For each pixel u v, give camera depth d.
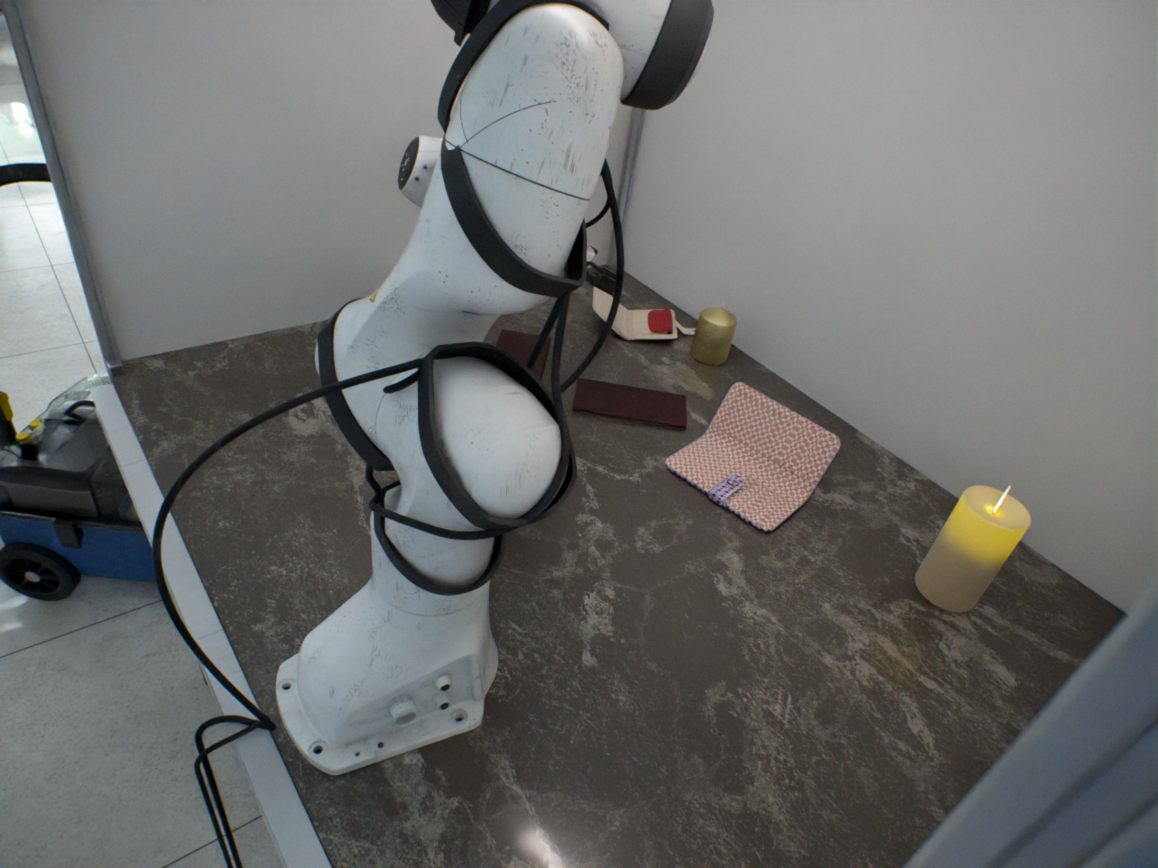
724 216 1.379
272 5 1.004
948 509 1.142
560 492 0.585
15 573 1.631
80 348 2.437
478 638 0.732
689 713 0.803
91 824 1.343
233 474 0.989
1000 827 0.092
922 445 1.191
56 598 1.674
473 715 0.755
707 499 1.082
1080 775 0.082
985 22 0.951
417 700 0.725
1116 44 0.852
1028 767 0.087
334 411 0.605
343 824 0.666
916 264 1.114
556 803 0.707
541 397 0.593
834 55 1.123
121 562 1.625
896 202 1.112
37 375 2.300
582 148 0.497
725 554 1.000
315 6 1.035
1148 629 0.072
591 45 0.475
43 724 1.470
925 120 1.045
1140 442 0.946
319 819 0.667
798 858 0.698
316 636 0.730
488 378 0.554
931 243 1.088
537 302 0.553
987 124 0.983
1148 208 0.872
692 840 0.698
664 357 1.379
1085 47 0.876
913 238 1.107
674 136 1.421
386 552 0.642
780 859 0.695
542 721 0.772
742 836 0.707
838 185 1.179
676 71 0.558
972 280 1.056
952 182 1.040
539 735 0.759
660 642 0.871
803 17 1.145
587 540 0.984
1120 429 0.960
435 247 0.517
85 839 1.323
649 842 0.691
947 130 1.025
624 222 1.593
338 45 1.081
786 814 0.730
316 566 0.888
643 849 0.685
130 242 1.061
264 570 0.873
